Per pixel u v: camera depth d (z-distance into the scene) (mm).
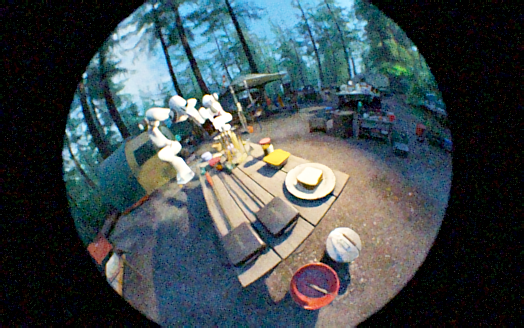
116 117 3033
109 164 1747
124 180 1960
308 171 518
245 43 5132
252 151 1022
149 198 2493
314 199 421
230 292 544
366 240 553
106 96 2199
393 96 3708
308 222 360
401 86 4010
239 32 4588
